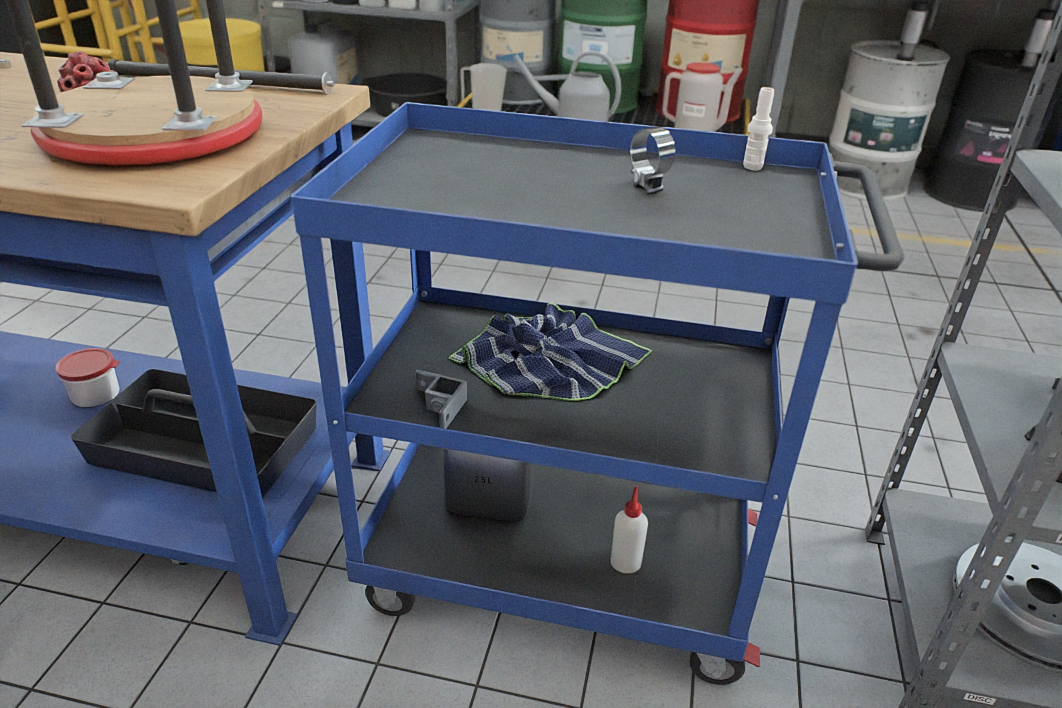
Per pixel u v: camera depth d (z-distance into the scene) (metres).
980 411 1.342
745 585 1.276
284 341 2.405
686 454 1.261
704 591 1.484
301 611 1.594
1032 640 1.385
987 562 1.171
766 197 1.220
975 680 1.346
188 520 1.519
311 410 1.694
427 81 4.035
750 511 1.724
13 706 1.409
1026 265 2.970
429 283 1.619
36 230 1.121
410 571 1.504
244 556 1.415
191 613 1.583
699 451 1.268
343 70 3.839
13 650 1.503
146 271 1.118
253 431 1.632
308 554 1.717
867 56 3.204
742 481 1.168
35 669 1.471
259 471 1.631
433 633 1.559
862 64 3.239
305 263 1.122
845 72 3.643
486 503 1.593
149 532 1.491
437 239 1.049
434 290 1.622
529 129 1.401
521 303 1.593
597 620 1.397
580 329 1.533
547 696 1.454
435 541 1.568
